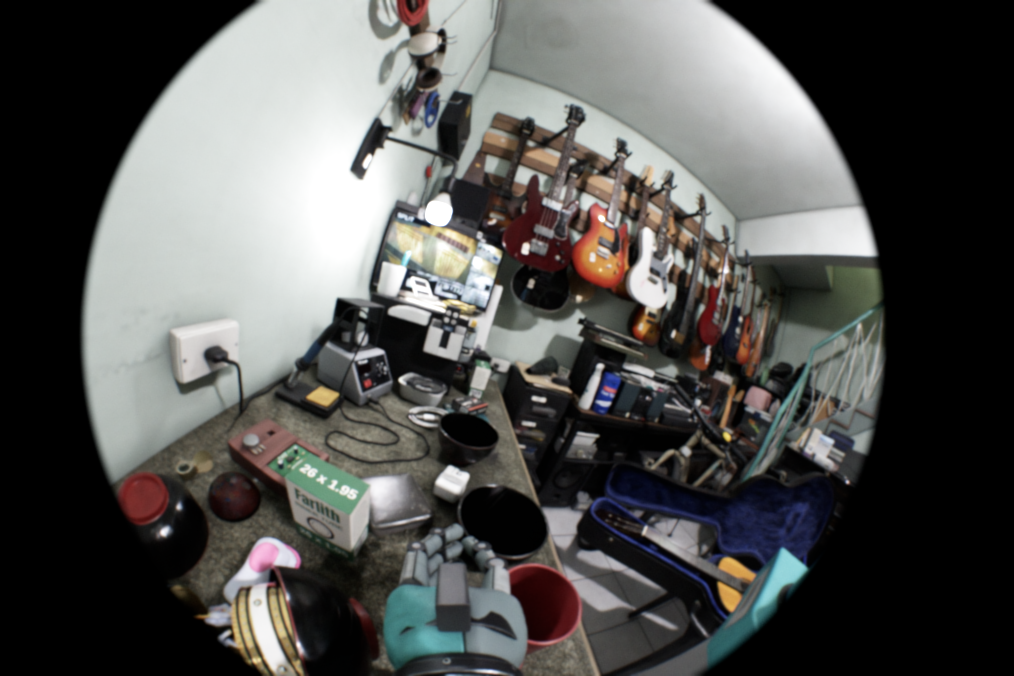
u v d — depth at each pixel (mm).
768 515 309
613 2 325
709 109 669
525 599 159
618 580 715
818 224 557
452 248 961
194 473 132
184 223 128
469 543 162
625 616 495
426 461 394
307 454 261
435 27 274
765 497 346
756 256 1278
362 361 499
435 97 617
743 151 759
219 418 239
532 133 1148
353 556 167
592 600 613
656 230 1406
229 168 161
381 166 602
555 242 1004
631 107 1044
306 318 513
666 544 437
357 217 604
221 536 100
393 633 54
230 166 161
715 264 1496
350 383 473
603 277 1141
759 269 1581
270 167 235
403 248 875
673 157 1302
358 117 375
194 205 133
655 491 628
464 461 390
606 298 1492
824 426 630
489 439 462
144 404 98
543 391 1152
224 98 88
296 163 287
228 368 272
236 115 122
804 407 1065
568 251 1015
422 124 718
